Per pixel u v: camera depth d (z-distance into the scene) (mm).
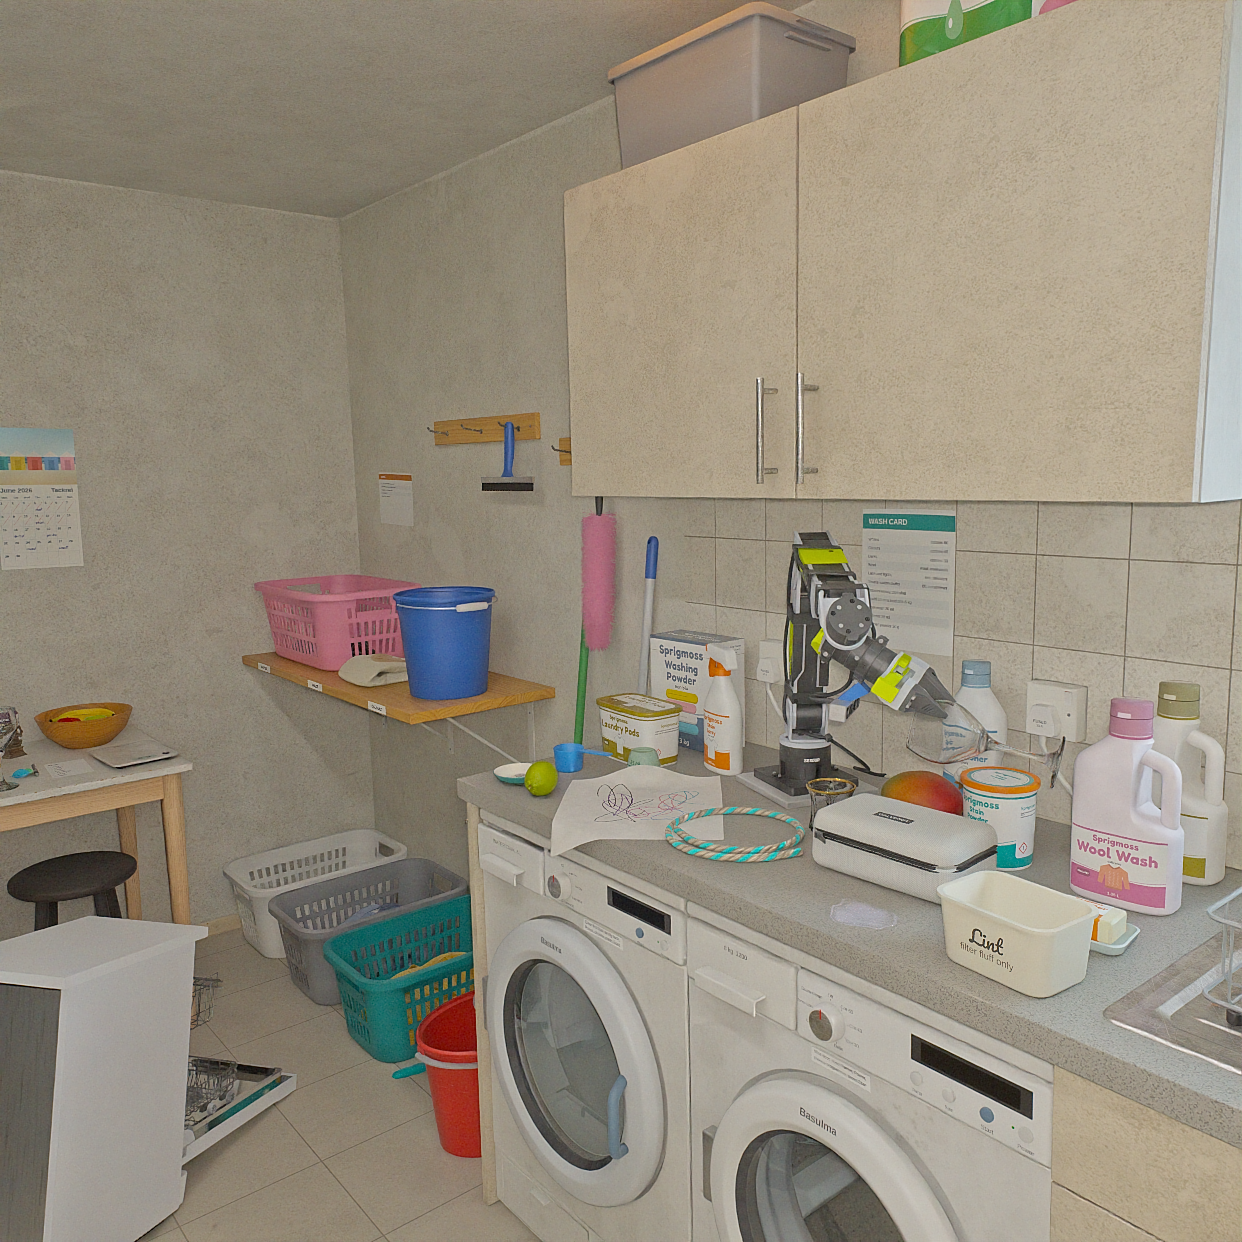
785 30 1762
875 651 1510
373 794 3837
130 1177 2063
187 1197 2250
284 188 3169
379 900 3496
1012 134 1361
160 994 2132
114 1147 2018
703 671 2187
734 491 1811
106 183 3091
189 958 2216
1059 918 1255
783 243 1670
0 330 2975
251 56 2173
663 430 1935
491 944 2102
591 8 1975
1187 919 1378
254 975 3221
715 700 2044
